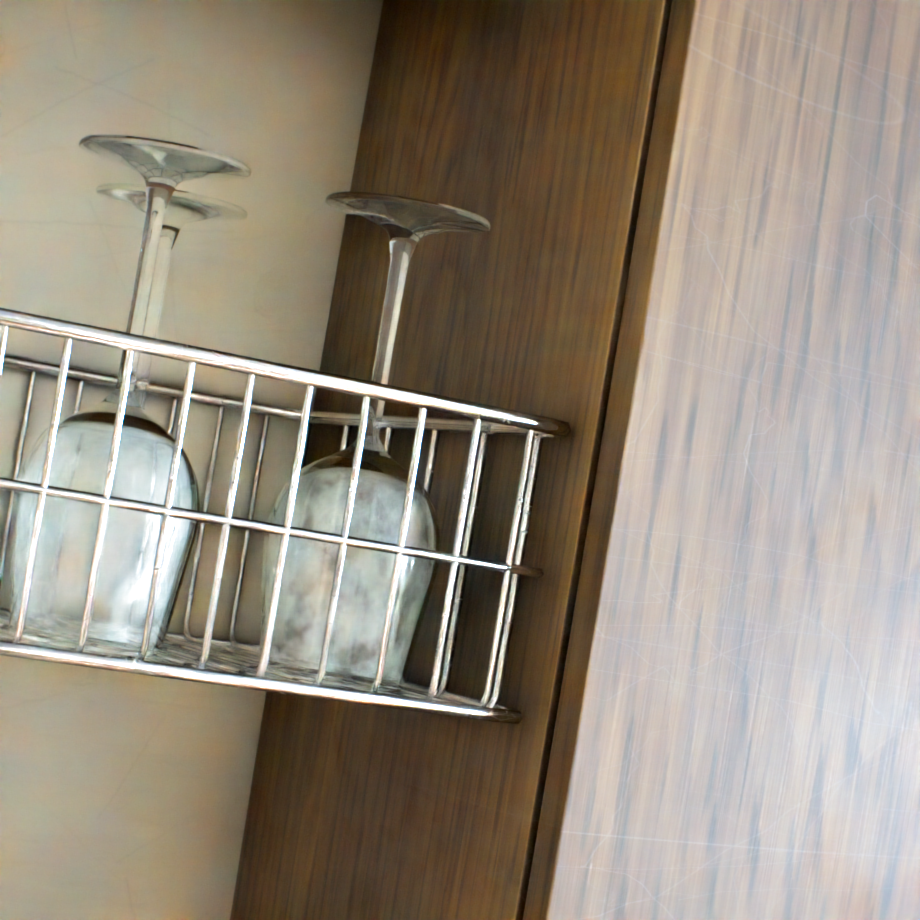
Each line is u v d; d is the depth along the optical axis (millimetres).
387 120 1173
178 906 1178
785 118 973
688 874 974
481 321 1058
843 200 989
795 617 990
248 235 1174
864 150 993
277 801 1164
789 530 986
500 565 951
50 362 1124
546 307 1011
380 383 921
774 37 968
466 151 1095
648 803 962
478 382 1052
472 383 1057
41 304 1126
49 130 1122
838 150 986
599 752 950
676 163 949
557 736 956
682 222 952
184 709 1174
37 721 1138
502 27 1084
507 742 985
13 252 1118
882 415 1005
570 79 1022
